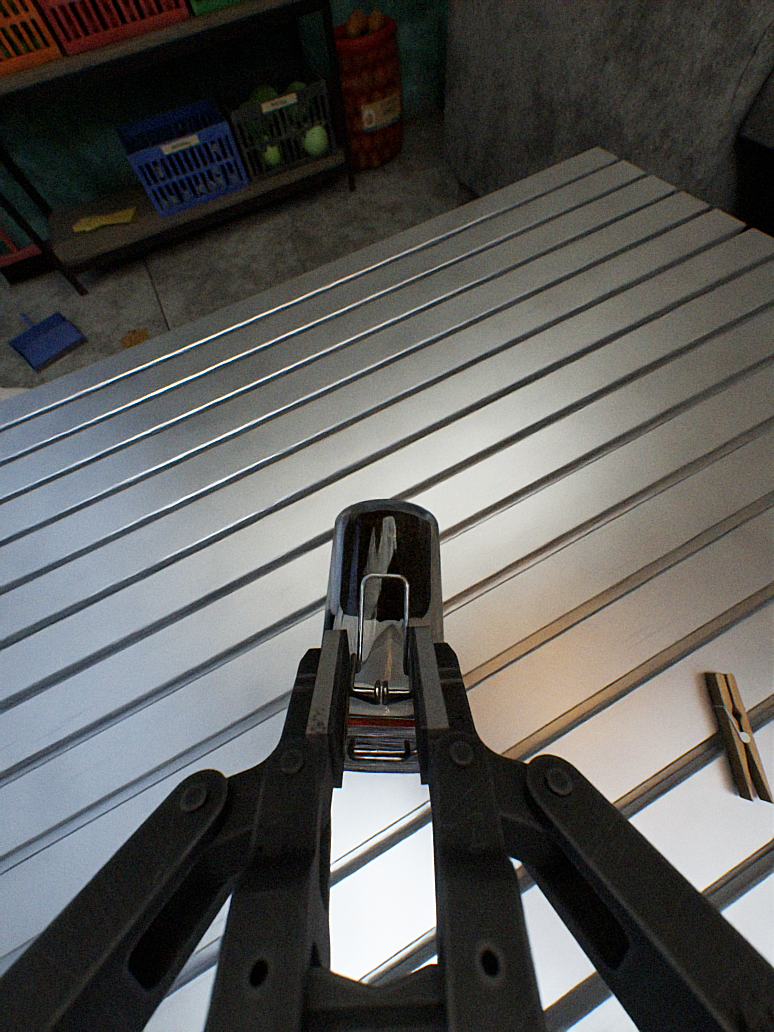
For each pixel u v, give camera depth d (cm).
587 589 29.7
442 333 43.6
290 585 32.3
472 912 5.4
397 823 25.6
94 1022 5.6
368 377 41.7
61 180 178.3
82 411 44.0
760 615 27.7
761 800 23.4
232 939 5.3
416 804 25.0
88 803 26.9
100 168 180.7
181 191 168.1
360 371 42.3
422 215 176.7
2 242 185.8
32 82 126.3
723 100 60.7
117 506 37.7
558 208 51.3
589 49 74.2
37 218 184.5
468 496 34.2
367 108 176.5
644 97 69.6
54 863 25.7
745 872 22.8
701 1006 5.0
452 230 51.7
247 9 133.8
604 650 27.7
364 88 171.0
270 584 32.5
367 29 172.4
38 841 27.3
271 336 46.2
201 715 28.6
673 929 5.6
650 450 34.3
